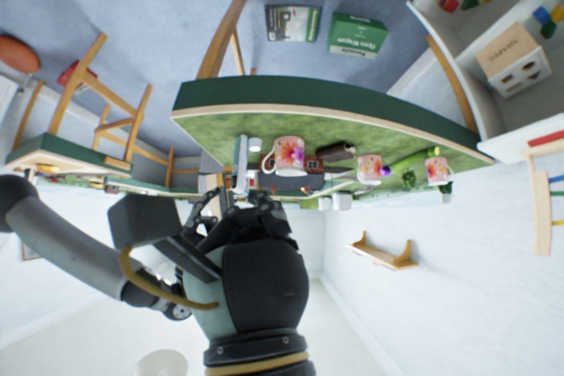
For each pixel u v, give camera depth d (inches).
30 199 2.76
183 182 107.46
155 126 60.10
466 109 14.35
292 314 2.66
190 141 82.06
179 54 26.76
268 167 19.44
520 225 8.09
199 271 2.41
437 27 10.90
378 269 44.71
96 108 35.52
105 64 20.87
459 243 18.72
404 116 11.17
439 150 12.78
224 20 12.73
